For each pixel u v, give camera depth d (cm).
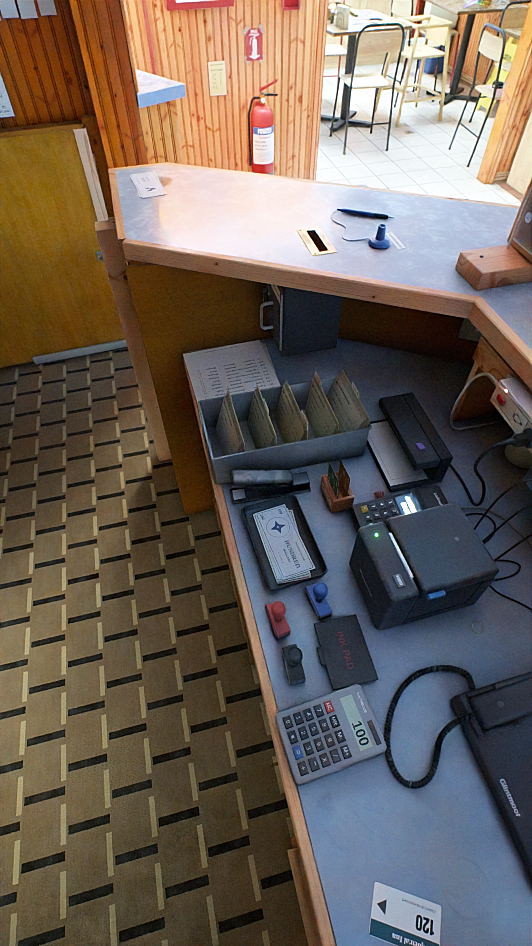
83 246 214.8
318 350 123.2
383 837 66.5
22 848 128.4
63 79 176.8
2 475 206.7
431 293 95.8
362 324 131.4
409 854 65.3
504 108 344.6
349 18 416.3
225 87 292.4
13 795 135.8
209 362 128.8
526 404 84.0
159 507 195.2
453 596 79.3
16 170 186.6
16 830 130.8
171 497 198.2
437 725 74.9
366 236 110.4
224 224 115.1
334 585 89.5
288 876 124.1
